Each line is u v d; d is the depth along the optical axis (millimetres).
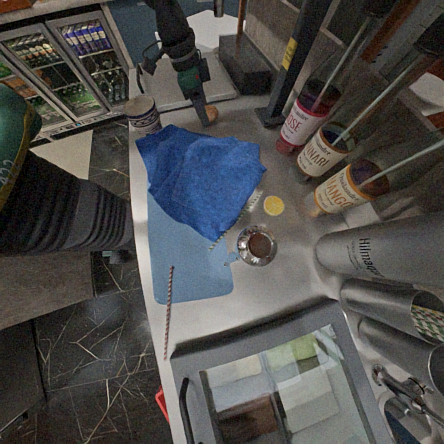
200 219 303
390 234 156
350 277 286
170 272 282
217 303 274
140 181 353
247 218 326
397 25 171
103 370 889
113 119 1605
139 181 353
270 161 373
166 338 247
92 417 797
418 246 126
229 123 414
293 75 293
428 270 120
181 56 229
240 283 286
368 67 206
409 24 222
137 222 322
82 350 923
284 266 295
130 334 971
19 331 873
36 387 804
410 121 177
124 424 791
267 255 209
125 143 1509
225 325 261
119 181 1361
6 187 222
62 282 842
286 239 312
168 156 340
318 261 298
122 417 804
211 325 261
